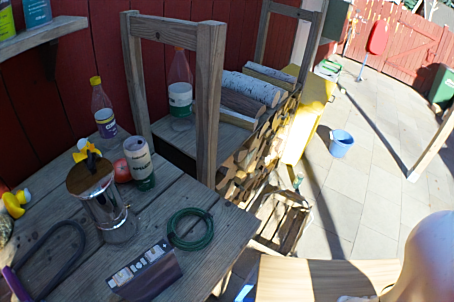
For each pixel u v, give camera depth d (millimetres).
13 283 226
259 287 440
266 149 1234
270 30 1510
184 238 440
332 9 2662
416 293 169
